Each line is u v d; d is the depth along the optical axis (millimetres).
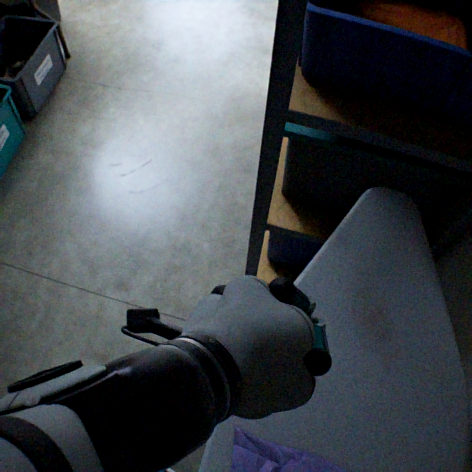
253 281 315
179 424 225
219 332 289
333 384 651
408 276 720
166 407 224
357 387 650
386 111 777
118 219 1747
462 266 918
